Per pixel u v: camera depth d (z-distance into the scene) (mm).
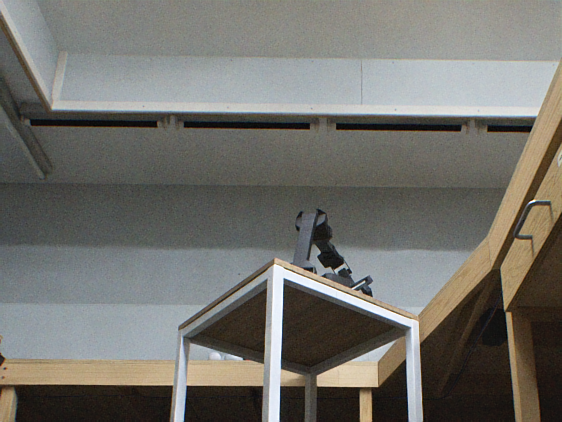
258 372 2150
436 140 3009
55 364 2147
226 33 2471
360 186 3322
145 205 3265
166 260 3166
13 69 2631
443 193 3318
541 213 1119
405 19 2414
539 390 2211
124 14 2396
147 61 2555
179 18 2411
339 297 1611
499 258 1401
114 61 2552
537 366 2167
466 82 2548
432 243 3222
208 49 2540
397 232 3239
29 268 3139
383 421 2739
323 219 2044
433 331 1743
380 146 3047
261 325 1806
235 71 2546
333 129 2824
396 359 1994
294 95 2513
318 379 2146
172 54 2562
